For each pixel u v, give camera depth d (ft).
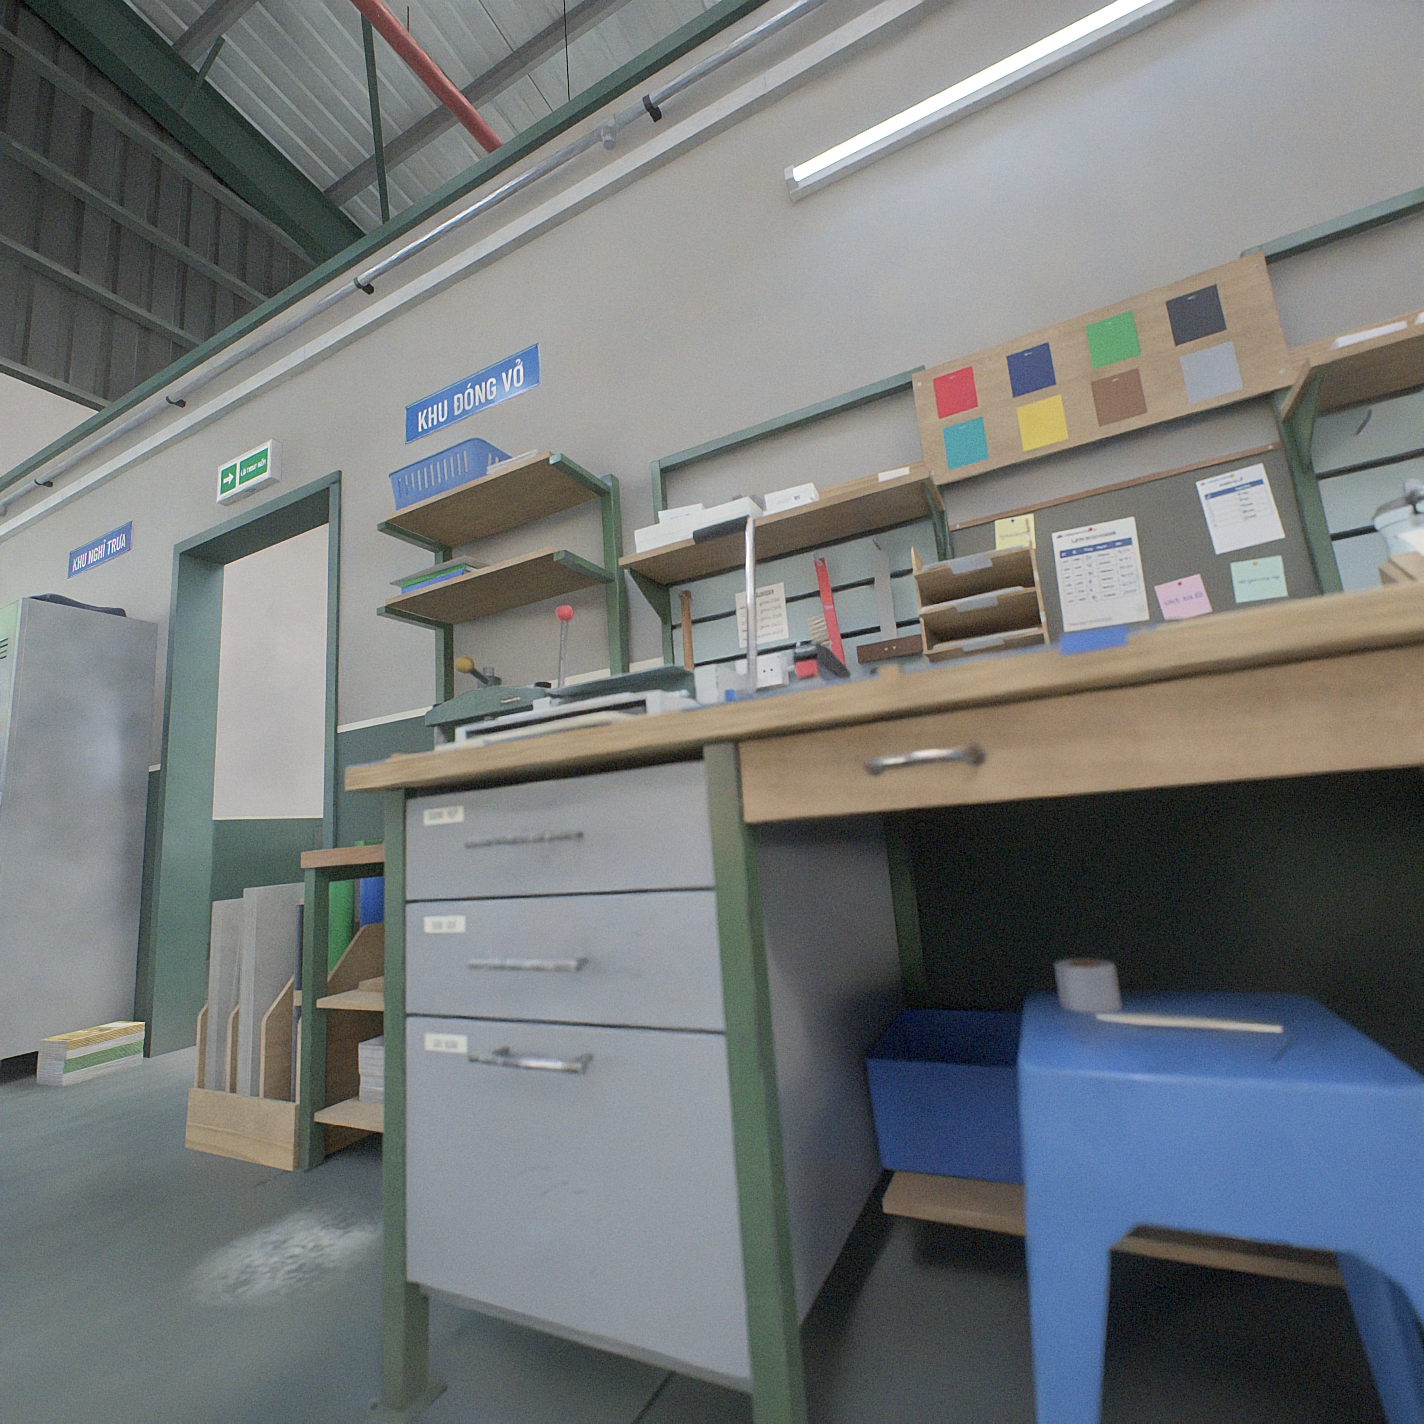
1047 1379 1.843
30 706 8.756
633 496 6.513
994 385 4.934
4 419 16.551
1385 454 3.949
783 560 5.573
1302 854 4.015
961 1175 3.324
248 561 21.181
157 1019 9.010
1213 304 4.377
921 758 2.084
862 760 2.316
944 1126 3.373
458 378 7.829
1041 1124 1.963
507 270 7.677
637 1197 2.493
